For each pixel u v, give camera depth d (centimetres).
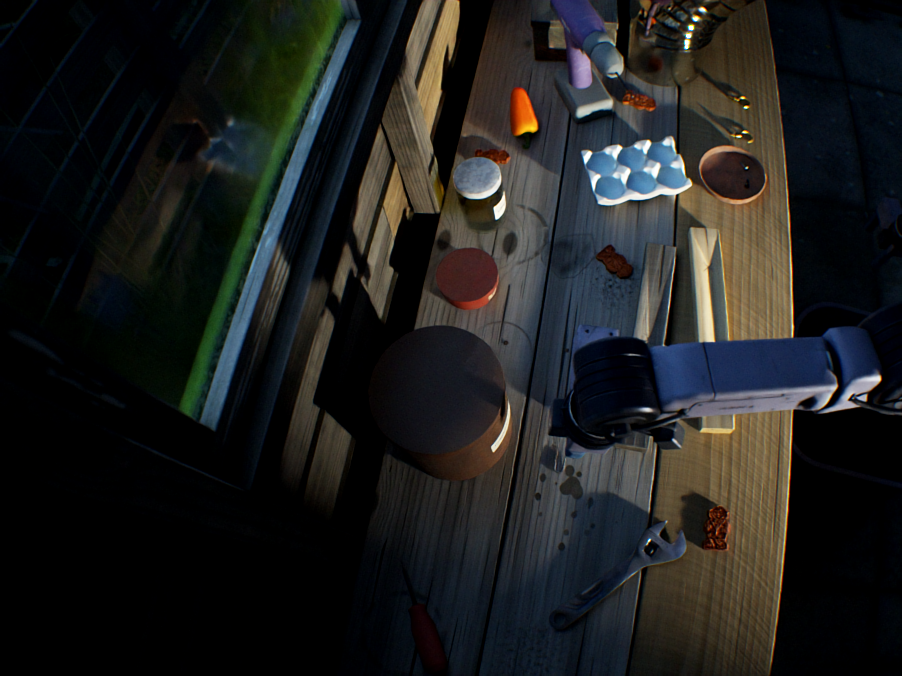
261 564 69.9
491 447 81.7
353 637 83.8
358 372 93.7
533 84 114.0
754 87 107.0
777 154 101.0
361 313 90.7
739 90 107.1
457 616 82.9
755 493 82.4
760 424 85.6
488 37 120.4
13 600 35.4
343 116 69.4
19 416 29.6
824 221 187.0
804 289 180.3
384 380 78.7
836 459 137.1
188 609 55.9
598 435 61.5
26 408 30.1
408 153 92.7
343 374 86.9
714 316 90.3
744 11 114.6
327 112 65.3
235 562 63.0
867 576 148.4
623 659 77.6
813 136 199.4
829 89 206.0
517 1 123.5
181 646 55.0
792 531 156.7
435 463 79.6
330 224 65.0
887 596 145.3
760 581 78.1
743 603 77.5
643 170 100.1
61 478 33.1
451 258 98.0
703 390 53.4
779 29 219.7
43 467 31.6
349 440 94.3
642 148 101.3
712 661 75.5
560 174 105.7
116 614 45.8
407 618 83.8
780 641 147.0
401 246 105.7
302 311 61.6
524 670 79.0
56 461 32.6
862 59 209.4
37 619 36.7
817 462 137.7
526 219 103.4
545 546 84.5
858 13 212.7
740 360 54.5
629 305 95.1
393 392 78.0
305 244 64.2
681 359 54.6
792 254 184.9
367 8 70.5
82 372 37.0
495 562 84.8
